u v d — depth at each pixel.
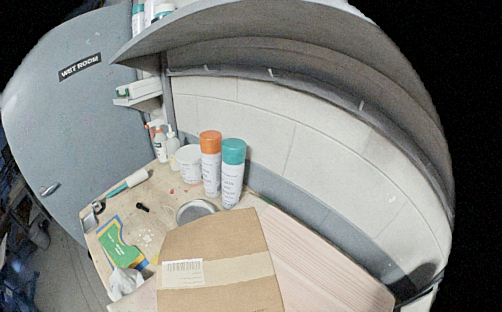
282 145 0.441
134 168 1.122
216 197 0.616
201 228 0.328
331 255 0.267
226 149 0.403
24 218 1.332
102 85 0.578
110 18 0.230
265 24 0.129
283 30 0.139
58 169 0.620
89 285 1.105
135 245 0.489
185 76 0.509
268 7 0.062
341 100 0.211
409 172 0.149
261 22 0.122
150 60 0.445
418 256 0.140
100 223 0.545
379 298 0.163
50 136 0.475
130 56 0.336
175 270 0.267
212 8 0.081
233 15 0.105
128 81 0.690
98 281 1.154
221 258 0.281
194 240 0.307
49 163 0.544
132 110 0.848
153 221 0.553
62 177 0.667
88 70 0.435
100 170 0.896
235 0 0.057
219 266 0.271
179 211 0.552
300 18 0.067
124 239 0.502
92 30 0.224
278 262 0.273
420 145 0.086
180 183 0.676
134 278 0.373
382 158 0.214
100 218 0.561
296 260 0.271
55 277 1.050
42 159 0.487
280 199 0.575
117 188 0.622
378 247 0.309
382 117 0.149
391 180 0.212
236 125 0.519
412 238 0.172
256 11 0.081
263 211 0.352
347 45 0.079
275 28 0.139
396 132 0.134
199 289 0.244
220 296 0.236
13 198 0.775
